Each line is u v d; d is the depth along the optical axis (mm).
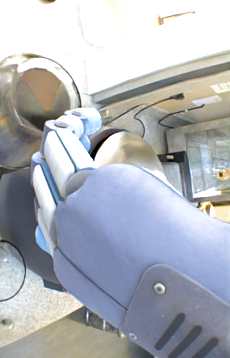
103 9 946
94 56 800
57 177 85
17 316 508
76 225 70
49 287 546
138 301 60
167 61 652
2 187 466
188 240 57
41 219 112
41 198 98
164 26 652
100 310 75
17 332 496
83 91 793
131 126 998
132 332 67
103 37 869
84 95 795
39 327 549
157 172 518
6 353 1259
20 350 1347
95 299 75
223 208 3900
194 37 600
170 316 55
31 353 1406
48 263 412
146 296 58
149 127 1118
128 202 64
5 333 471
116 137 437
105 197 66
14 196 423
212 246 55
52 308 593
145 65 691
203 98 977
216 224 60
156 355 64
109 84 764
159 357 64
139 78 731
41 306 568
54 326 1616
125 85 755
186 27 609
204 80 626
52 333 1587
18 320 507
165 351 60
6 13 558
